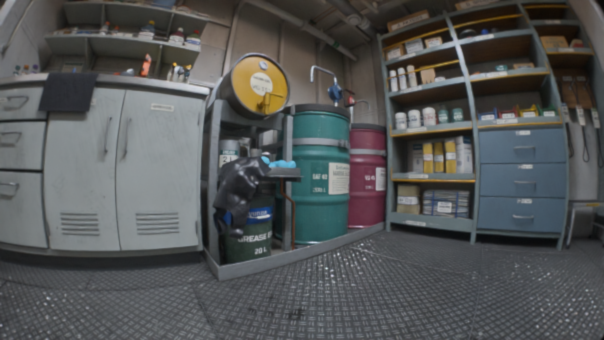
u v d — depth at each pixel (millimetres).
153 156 725
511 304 347
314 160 1256
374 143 1669
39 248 321
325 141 1257
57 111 401
